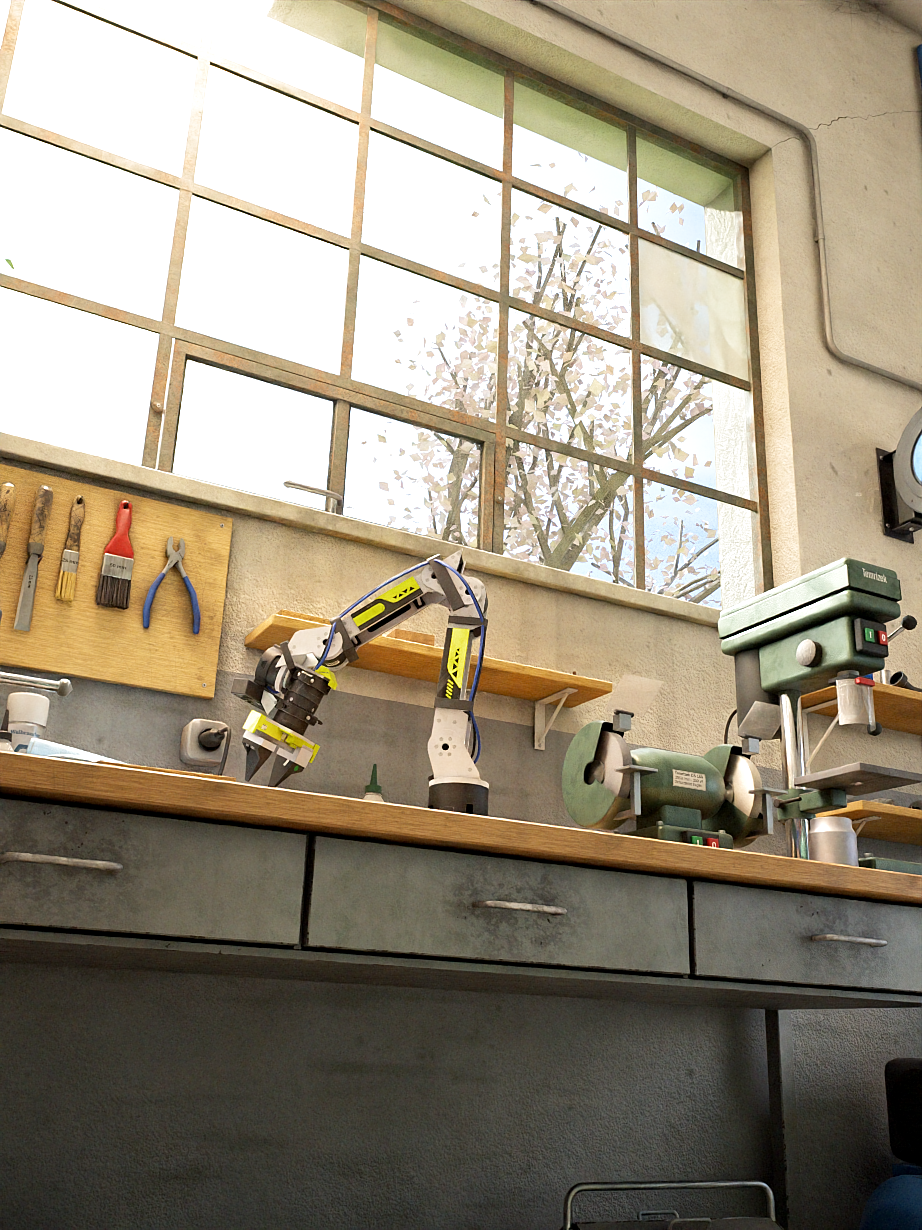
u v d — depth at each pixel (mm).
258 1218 1932
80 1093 1858
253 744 1884
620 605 2664
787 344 3204
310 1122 2015
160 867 1450
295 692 1941
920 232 3665
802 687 2387
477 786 1848
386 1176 2051
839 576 2261
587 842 1708
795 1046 2548
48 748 1620
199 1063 1955
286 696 1947
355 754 2249
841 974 1917
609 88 3233
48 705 1892
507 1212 2135
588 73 3186
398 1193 2052
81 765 1400
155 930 1426
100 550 2103
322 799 1532
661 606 2679
